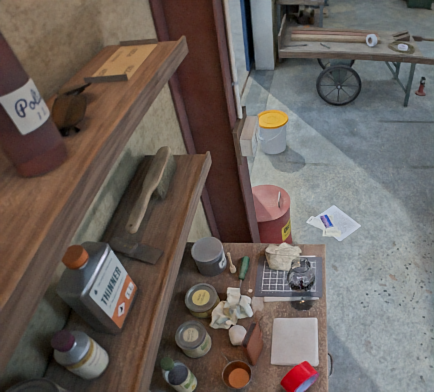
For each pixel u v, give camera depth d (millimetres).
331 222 2566
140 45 734
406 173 2976
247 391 1023
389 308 2130
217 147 1449
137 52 707
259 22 3714
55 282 618
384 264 2346
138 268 736
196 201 899
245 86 3867
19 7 501
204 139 1415
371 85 4008
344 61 3334
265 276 1300
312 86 3917
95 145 479
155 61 675
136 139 952
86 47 680
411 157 3128
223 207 1719
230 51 1138
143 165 965
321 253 1388
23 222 374
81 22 654
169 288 719
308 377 965
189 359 1075
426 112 3673
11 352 297
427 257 2401
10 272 328
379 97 3824
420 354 1940
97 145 479
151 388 1000
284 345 1125
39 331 567
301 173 2906
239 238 1902
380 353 1937
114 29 780
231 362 1043
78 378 566
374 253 2403
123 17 814
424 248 2452
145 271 732
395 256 2394
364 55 3289
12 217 379
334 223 2562
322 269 1339
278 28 3987
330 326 2034
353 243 2451
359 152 3132
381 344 1973
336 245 2432
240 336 1102
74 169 442
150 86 599
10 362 500
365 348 1953
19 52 507
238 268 1321
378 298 2173
